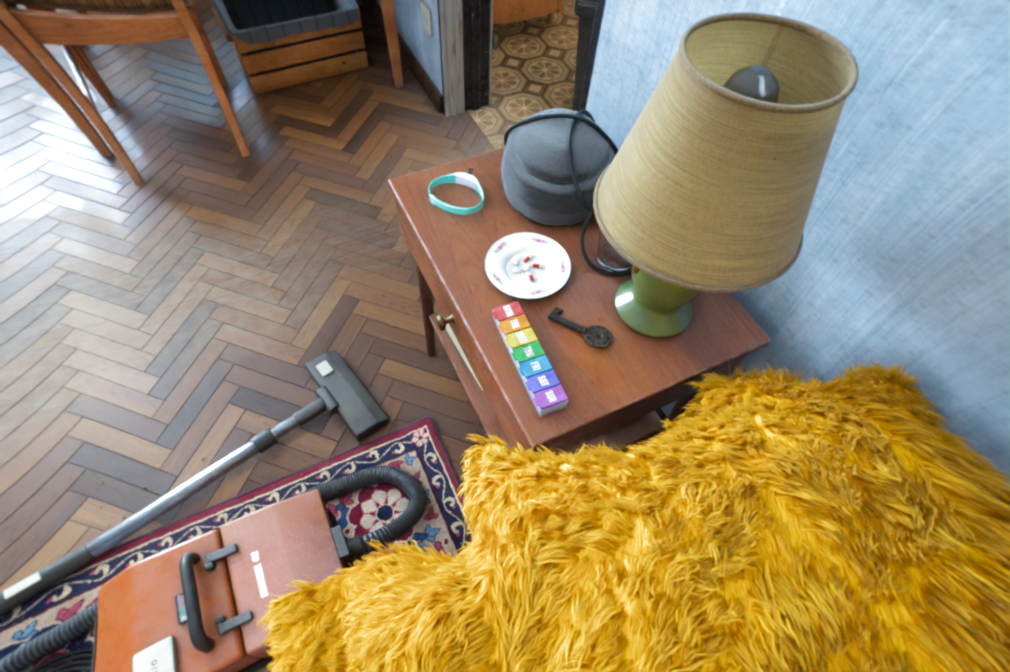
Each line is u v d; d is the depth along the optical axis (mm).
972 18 550
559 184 880
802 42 565
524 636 488
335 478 1276
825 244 752
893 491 491
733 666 413
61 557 1170
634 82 997
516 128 958
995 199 568
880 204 662
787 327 871
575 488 529
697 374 798
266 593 934
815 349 834
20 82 2006
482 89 2028
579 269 895
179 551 965
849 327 764
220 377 1414
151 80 2089
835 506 477
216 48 2229
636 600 451
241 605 922
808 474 513
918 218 629
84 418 1337
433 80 2031
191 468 1281
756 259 594
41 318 1488
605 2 990
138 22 1520
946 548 462
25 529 1200
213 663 877
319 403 1325
